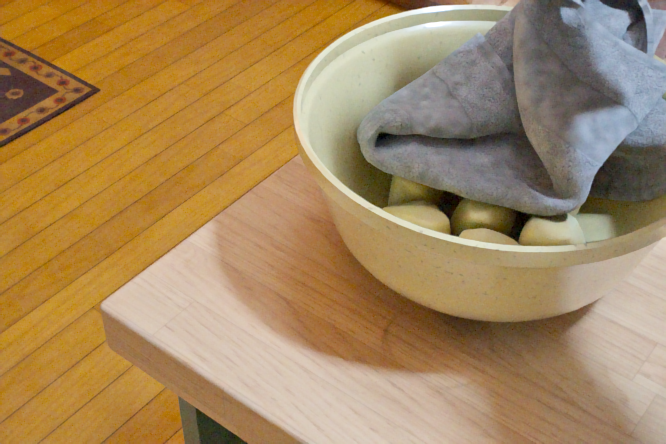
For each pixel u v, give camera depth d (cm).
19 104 233.7
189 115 232.6
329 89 63.1
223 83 243.3
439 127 63.0
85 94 237.4
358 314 61.0
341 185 52.2
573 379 57.4
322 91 62.2
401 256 53.1
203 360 57.9
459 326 60.4
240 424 57.6
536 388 56.8
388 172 62.3
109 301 61.4
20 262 193.4
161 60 250.8
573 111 59.9
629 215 63.5
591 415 55.4
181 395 60.6
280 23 266.2
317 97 61.6
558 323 60.8
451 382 57.0
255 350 58.6
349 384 56.8
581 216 66.1
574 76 61.3
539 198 60.8
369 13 271.3
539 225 60.6
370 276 63.6
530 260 49.2
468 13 67.6
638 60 61.4
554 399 56.2
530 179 63.2
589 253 49.3
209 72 247.0
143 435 162.8
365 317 60.8
